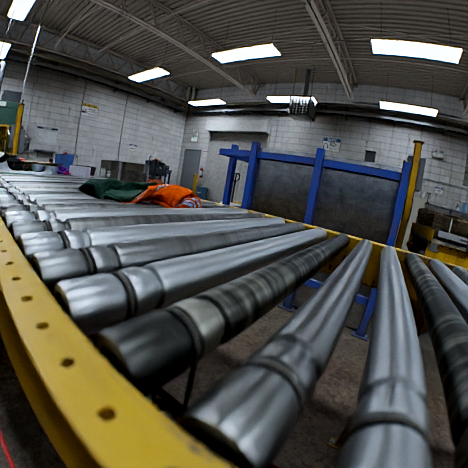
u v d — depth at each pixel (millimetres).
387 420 92
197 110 10344
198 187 9806
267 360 132
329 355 165
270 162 2117
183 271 257
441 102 5268
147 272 234
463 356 144
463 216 5320
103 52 6739
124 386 100
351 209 1772
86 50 6254
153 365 127
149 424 84
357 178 1723
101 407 86
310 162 1880
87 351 116
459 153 5207
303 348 154
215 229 539
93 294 175
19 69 4865
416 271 447
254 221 693
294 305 2099
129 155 8969
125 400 93
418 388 114
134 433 78
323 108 7283
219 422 86
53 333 121
